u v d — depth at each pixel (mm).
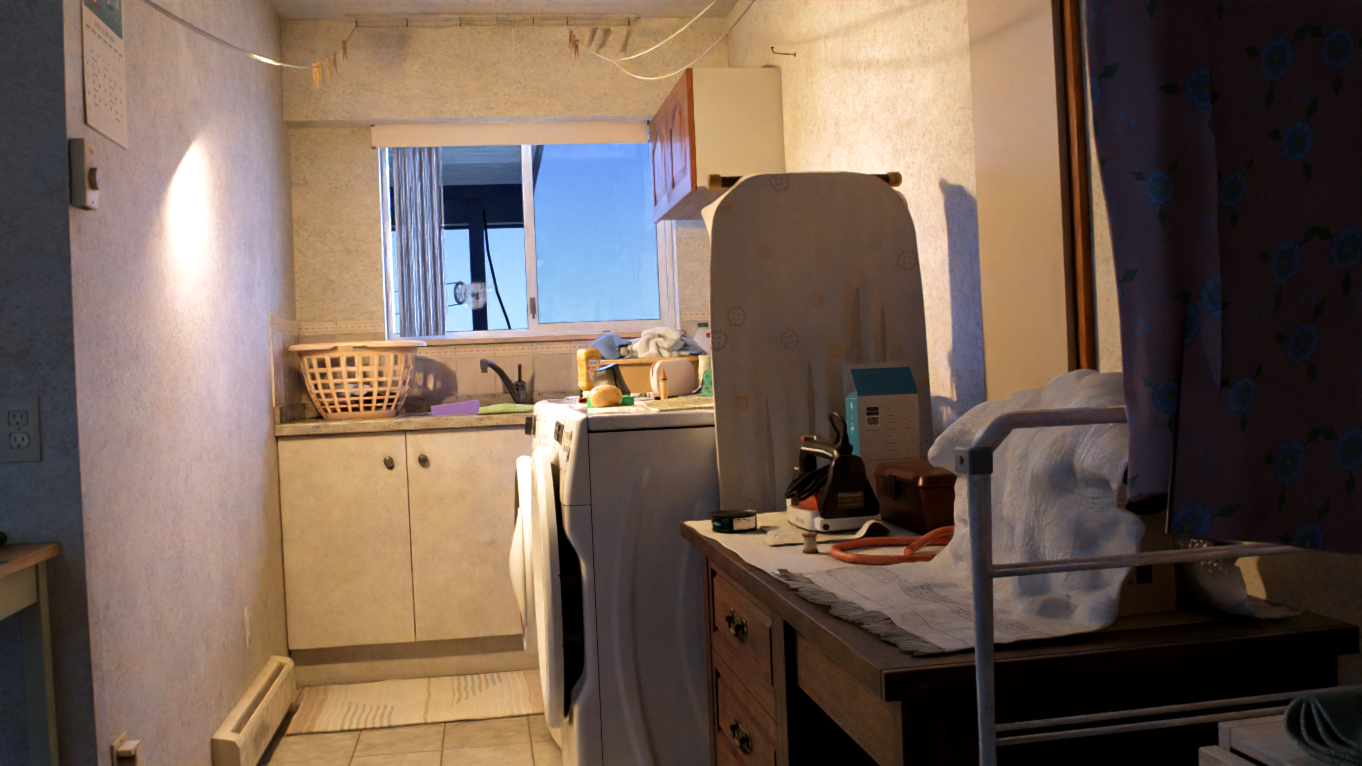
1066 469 1411
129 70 2553
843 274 2649
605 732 2628
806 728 1734
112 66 2418
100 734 2171
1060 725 1270
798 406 2626
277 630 4054
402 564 4281
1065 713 1271
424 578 4293
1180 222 934
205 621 3037
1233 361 932
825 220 2657
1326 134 963
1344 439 955
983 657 1121
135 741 2292
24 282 2127
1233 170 939
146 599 2521
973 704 1255
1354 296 960
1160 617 1405
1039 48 2148
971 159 2561
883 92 3090
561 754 3413
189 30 3123
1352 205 963
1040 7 2136
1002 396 2376
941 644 1313
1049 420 1139
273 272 4307
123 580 2367
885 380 2479
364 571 4261
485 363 4679
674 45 4885
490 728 3691
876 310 2659
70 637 2141
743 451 2603
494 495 4331
